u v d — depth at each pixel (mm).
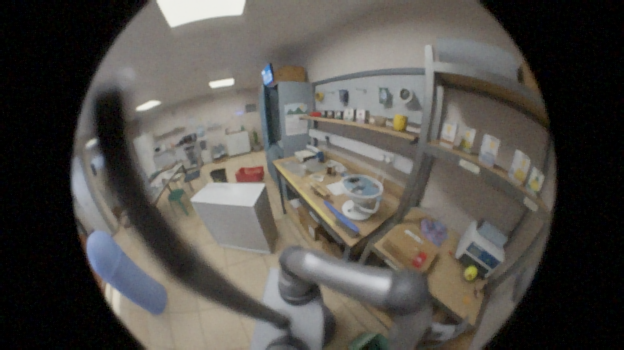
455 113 462
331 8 546
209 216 1153
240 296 137
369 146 975
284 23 755
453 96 433
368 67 832
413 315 117
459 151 395
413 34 422
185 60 836
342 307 864
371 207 856
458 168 530
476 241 309
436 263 429
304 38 1101
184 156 3206
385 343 391
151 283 462
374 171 1131
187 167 3380
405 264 461
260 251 1387
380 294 168
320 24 804
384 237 635
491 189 347
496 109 227
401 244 506
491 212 343
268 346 207
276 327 298
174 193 1650
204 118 3554
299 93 1508
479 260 270
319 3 488
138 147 1984
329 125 1488
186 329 361
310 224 1308
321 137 1490
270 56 1566
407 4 282
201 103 3278
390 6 380
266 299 405
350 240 640
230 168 3534
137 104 1066
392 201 897
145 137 2078
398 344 117
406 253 460
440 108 502
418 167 524
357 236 659
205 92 2879
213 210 1104
